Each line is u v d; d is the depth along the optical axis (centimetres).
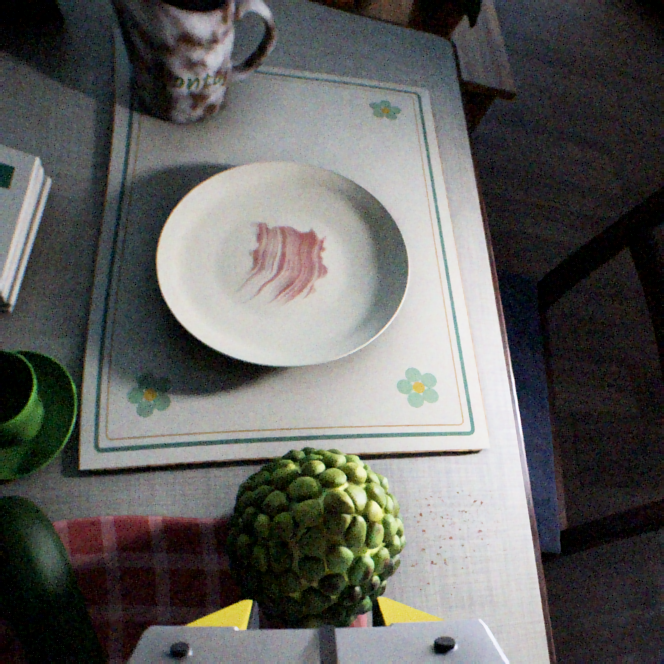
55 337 33.0
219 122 41.2
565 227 159.6
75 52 37.5
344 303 41.8
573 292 154.3
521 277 87.2
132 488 33.8
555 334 147.9
